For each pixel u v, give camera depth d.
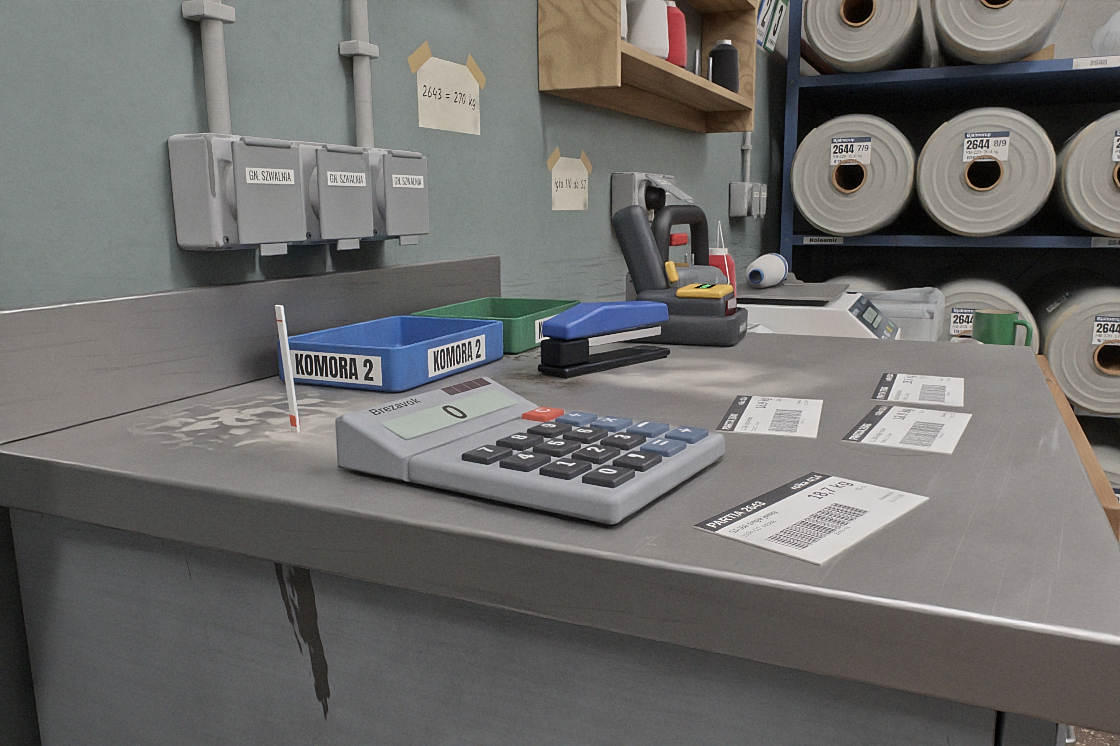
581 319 0.709
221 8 0.646
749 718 0.351
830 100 2.758
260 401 0.631
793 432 0.530
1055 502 0.405
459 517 0.392
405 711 0.427
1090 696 0.285
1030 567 0.333
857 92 2.566
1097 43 2.882
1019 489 0.423
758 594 0.327
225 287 0.672
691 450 0.440
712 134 1.975
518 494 0.397
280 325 0.526
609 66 1.124
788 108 2.464
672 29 1.410
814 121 3.235
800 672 0.338
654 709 0.368
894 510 0.393
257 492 0.430
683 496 0.418
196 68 0.656
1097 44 2.883
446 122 0.971
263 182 0.646
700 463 0.444
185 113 0.650
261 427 0.558
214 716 0.487
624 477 0.388
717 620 0.336
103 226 0.595
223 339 0.673
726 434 0.530
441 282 0.951
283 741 0.467
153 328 0.614
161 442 0.524
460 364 0.728
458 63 0.987
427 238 0.955
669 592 0.342
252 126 0.712
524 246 1.168
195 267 0.669
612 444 0.443
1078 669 0.285
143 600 0.495
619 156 1.461
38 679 0.551
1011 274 3.108
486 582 0.378
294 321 0.744
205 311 0.655
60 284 0.569
